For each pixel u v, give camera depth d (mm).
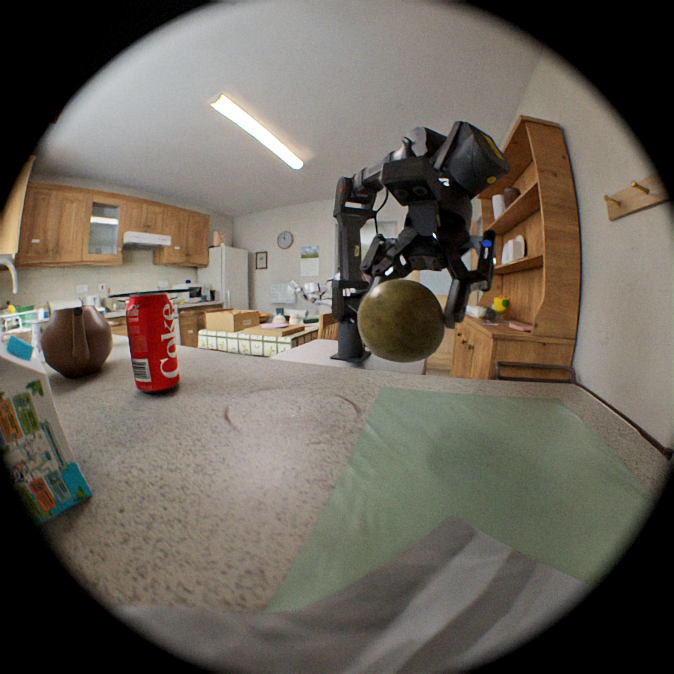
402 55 773
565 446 143
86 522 66
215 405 239
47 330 210
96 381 257
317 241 3601
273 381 317
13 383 51
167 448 155
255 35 597
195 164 1942
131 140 1200
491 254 184
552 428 173
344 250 565
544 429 175
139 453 141
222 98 1038
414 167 167
